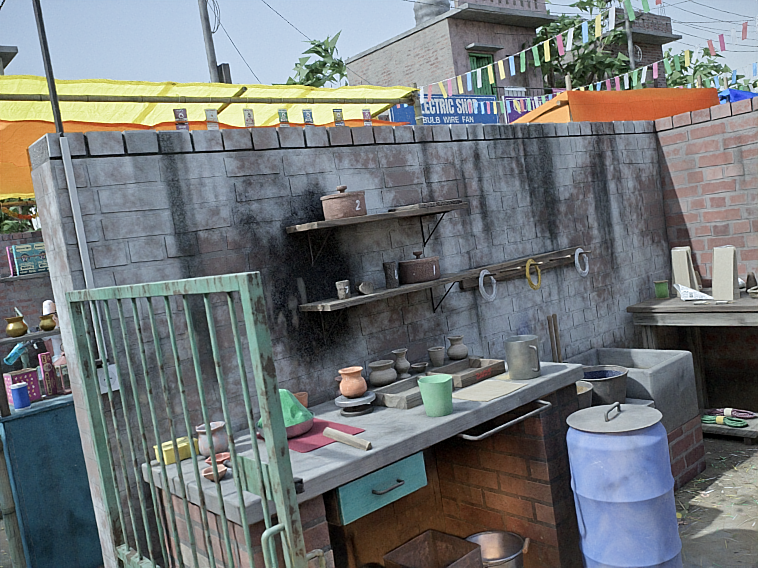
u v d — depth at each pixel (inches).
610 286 165.02
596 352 156.96
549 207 150.26
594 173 162.08
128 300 90.80
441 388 90.35
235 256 101.14
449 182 130.72
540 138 149.05
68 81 139.90
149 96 153.09
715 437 161.11
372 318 117.29
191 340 60.17
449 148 130.91
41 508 134.45
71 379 93.67
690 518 123.78
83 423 92.66
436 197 128.13
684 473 137.88
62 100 141.37
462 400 97.79
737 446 153.73
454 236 131.08
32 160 91.04
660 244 180.86
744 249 169.25
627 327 168.97
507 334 139.90
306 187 109.57
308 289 109.02
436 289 127.36
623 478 92.64
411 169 124.50
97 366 87.98
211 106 173.22
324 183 111.86
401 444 83.94
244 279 50.55
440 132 129.51
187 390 95.68
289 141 107.90
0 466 129.45
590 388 120.30
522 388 99.50
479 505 116.71
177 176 95.66
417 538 100.74
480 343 134.62
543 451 104.29
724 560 108.45
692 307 153.02
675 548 95.20
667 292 168.23
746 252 168.97
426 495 123.98
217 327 98.96
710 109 170.17
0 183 196.24
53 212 87.28
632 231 172.06
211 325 56.99
